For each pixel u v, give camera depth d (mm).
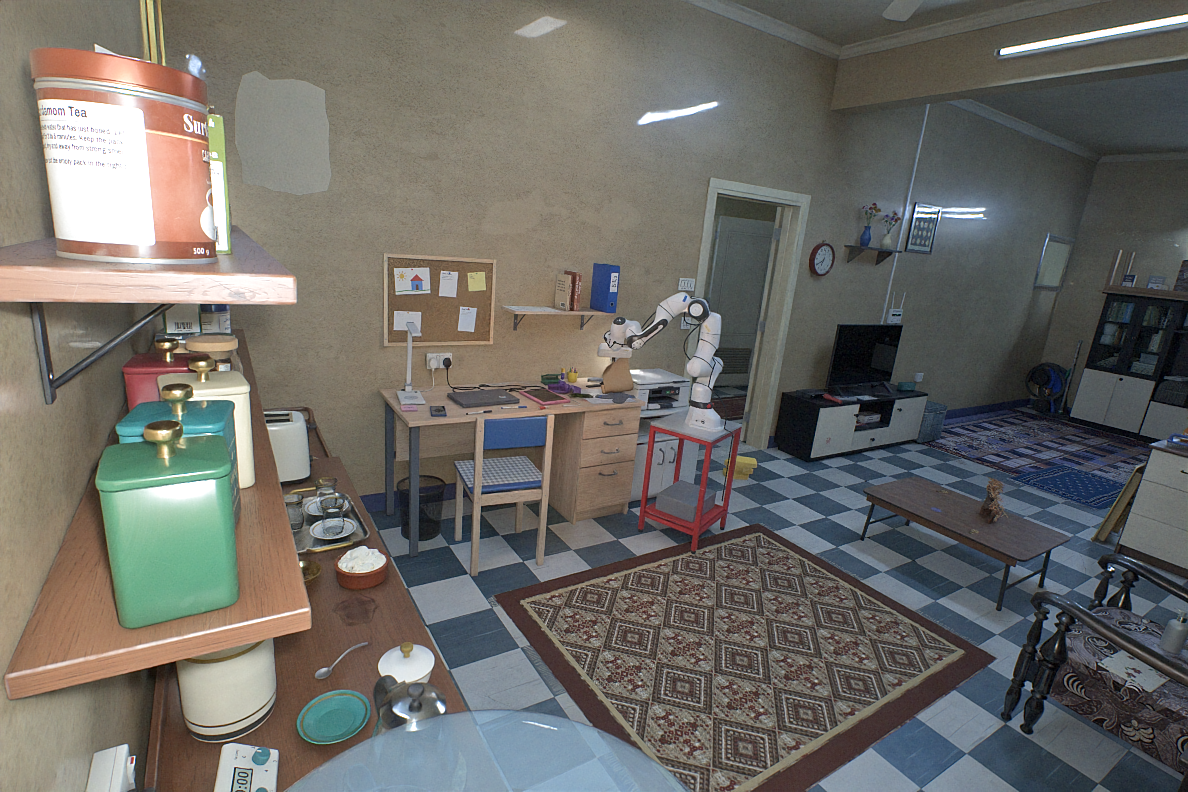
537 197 3461
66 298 362
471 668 2285
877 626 2773
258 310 2865
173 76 405
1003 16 3449
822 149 4579
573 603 2748
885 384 5510
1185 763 1414
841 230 4952
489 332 3520
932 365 6321
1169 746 1826
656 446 3797
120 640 441
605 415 3384
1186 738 1793
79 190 394
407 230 3129
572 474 3469
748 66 3998
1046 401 7502
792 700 2261
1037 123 5883
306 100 2733
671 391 3847
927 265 5763
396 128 2967
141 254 415
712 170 4076
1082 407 7059
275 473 749
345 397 3195
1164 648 2135
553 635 2512
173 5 2399
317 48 2701
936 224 5629
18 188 516
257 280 414
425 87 2985
